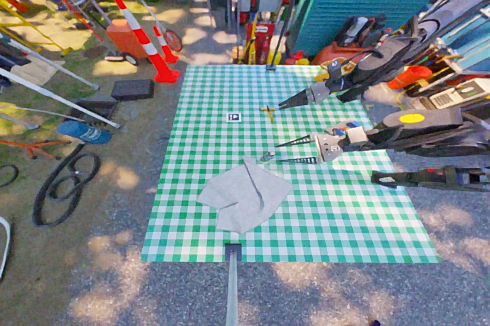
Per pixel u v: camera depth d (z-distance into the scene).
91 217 1.131
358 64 0.255
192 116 0.520
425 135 0.169
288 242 0.350
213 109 0.535
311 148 0.464
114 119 1.544
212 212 0.379
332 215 0.377
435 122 0.155
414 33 0.214
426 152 0.196
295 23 1.549
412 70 1.599
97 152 1.382
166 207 0.384
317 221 0.370
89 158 1.354
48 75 1.863
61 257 1.017
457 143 0.166
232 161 0.443
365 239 0.353
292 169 0.433
